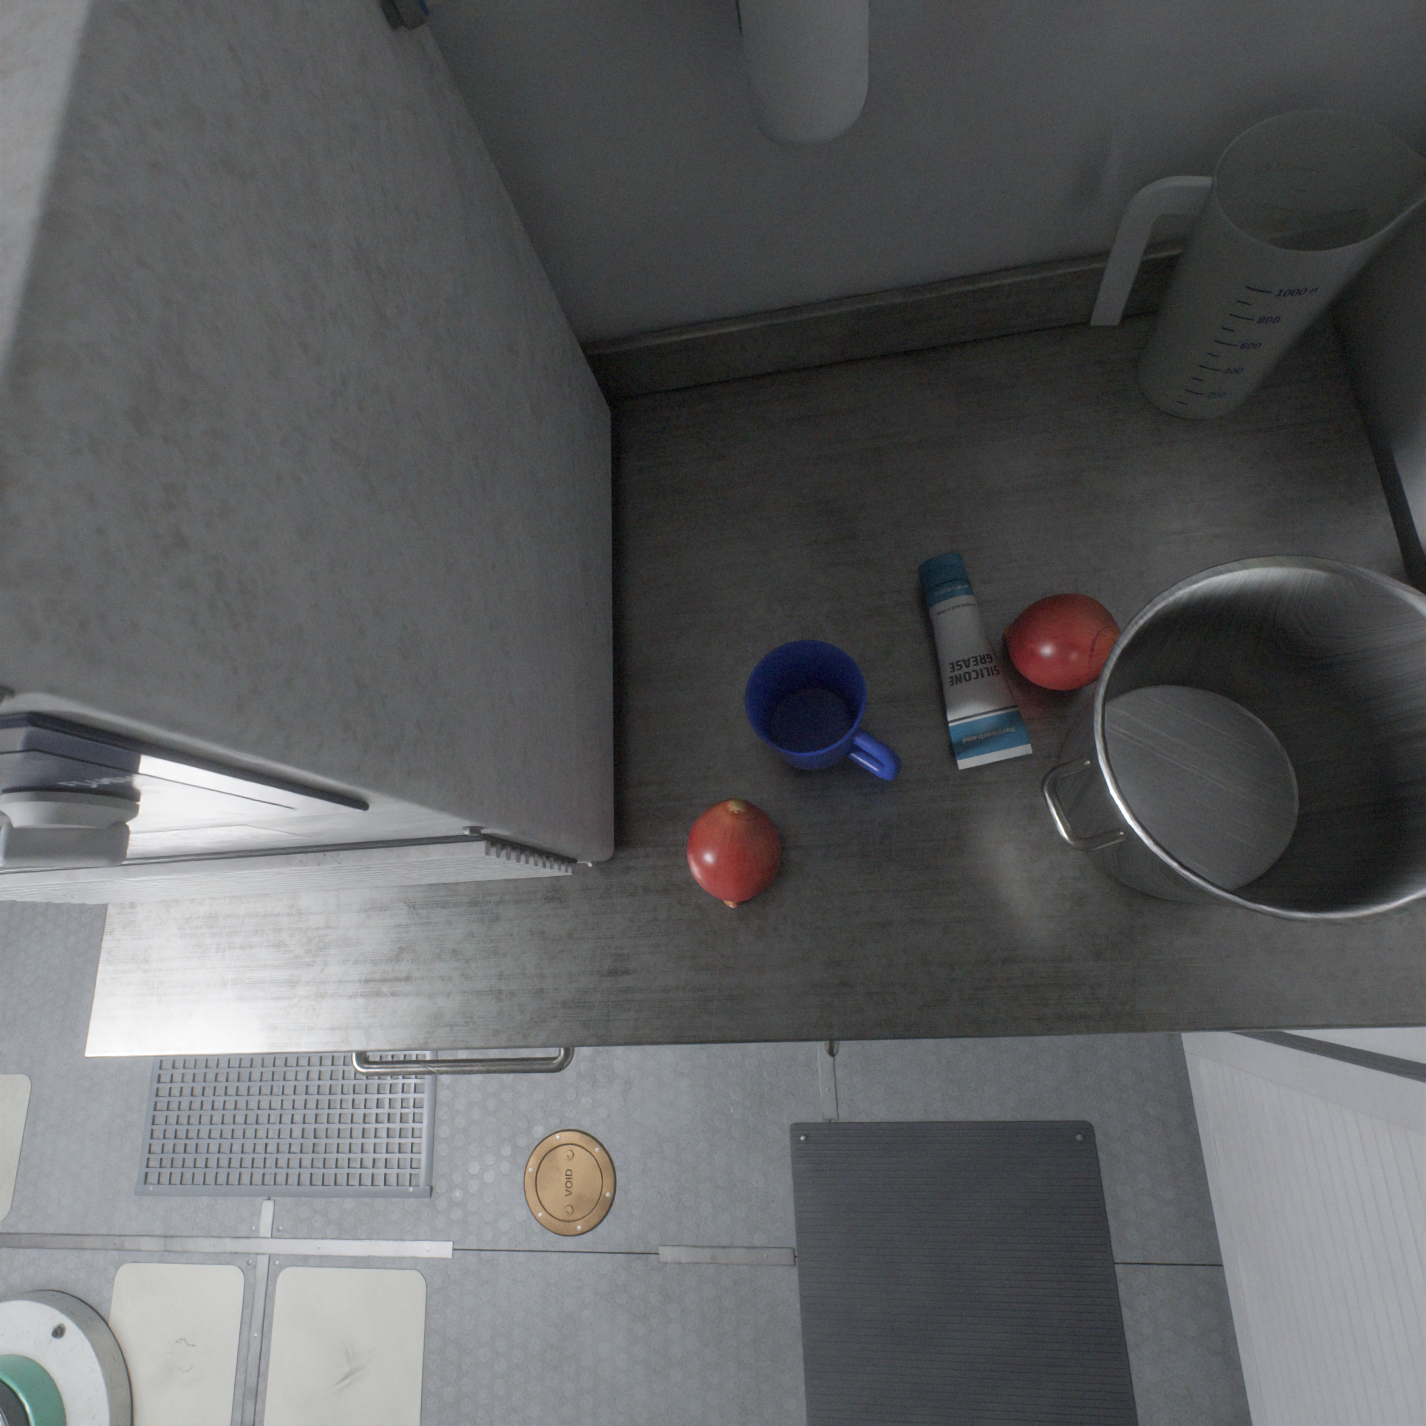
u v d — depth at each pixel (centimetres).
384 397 32.7
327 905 64.7
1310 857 49.2
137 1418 144.4
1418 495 57.2
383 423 32.4
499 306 45.8
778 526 65.8
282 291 26.8
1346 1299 86.0
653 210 55.3
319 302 28.8
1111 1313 121.9
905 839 57.7
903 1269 128.4
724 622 64.5
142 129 21.6
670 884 60.0
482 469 41.6
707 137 50.4
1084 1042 132.0
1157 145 52.3
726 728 62.3
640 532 68.1
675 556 66.9
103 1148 158.7
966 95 48.6
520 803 42.8
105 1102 161.1
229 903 66.3
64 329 18.9
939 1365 124.3
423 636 34.1
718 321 64.8
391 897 63.8
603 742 58.6
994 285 61.1
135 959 66.6
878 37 45.2
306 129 28.9
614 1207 138.8
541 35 44.4
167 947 66.3
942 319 64.2
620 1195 139.1
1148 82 48.3
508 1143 144.8
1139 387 63.1
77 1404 142.2
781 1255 132.1
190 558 22.0
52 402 18.5
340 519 29.0
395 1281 142.2
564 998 59.3
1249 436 60.5
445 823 38.6
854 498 65.2
